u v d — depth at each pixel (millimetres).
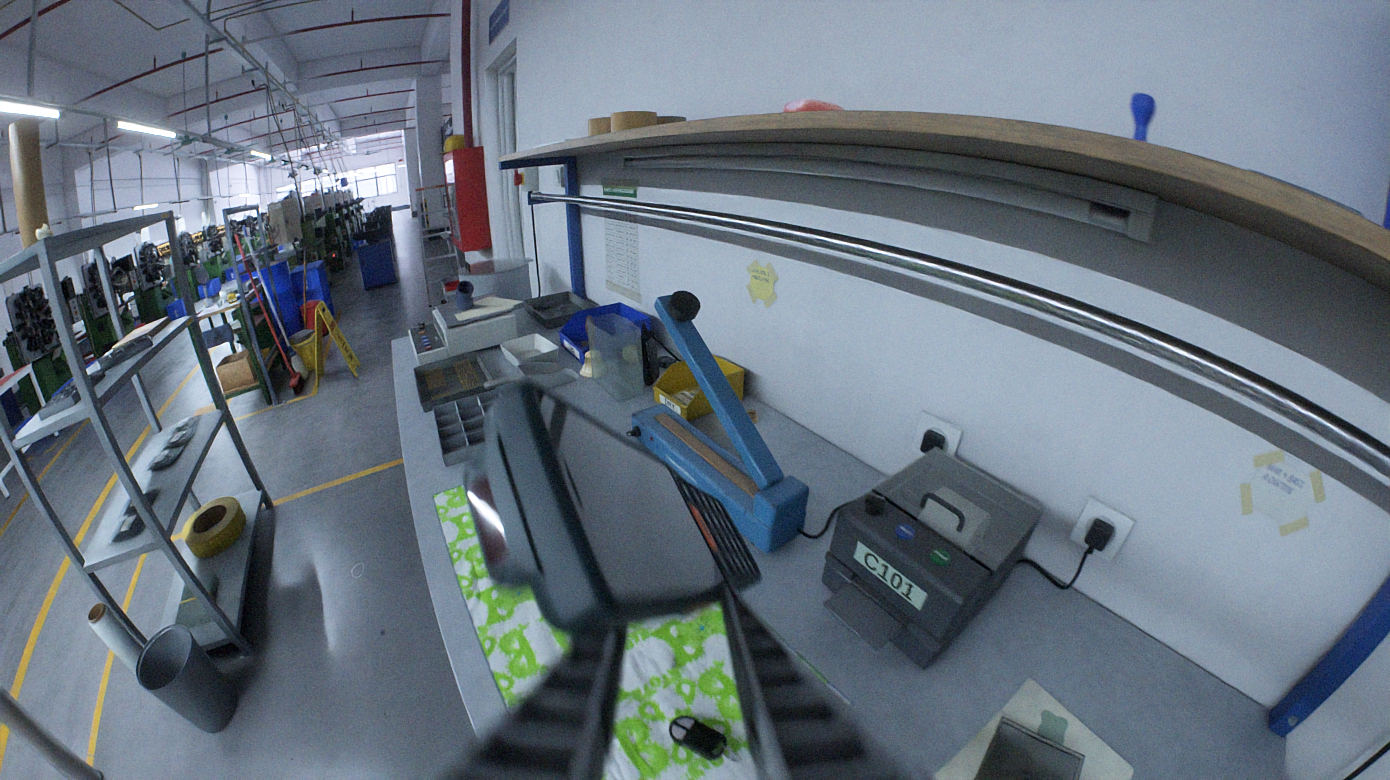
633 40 1139
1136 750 325
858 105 691
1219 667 366
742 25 821
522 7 1774
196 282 6316
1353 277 185
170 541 769
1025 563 640
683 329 760
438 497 767
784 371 1044
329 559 1485
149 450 1065
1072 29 380
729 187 1016
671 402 1058
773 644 121
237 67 4591
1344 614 197
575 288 1839
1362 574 182
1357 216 91
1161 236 391
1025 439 625
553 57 1603
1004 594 590
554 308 1761
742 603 149
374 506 1807
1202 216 338
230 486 1752
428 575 607
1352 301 192
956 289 662
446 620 541
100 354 3122
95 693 510
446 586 594
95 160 3240
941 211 642
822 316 909
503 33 2083
